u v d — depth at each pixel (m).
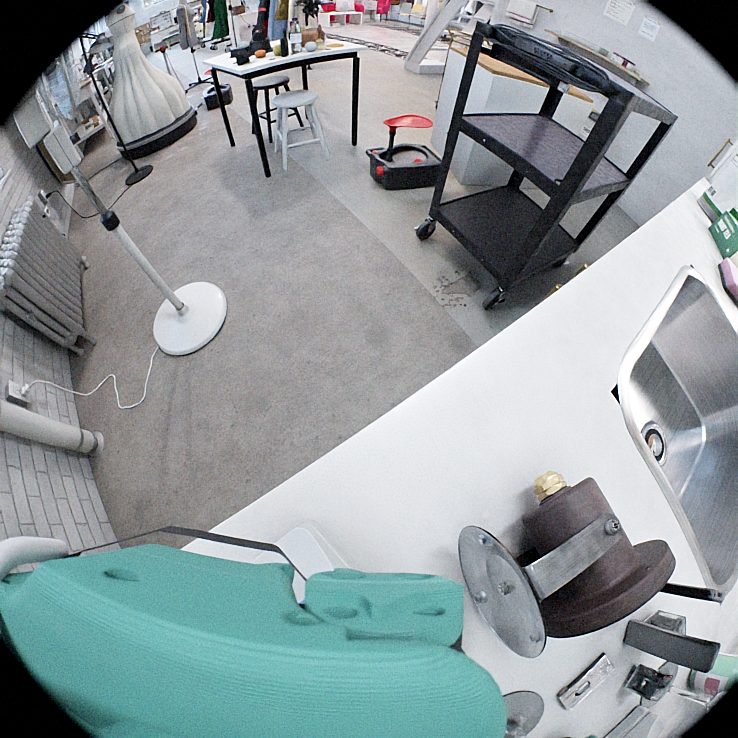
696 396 0.433
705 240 0.400
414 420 0.214
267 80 1.431
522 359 0.239
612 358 0.250
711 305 0.340
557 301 0.266
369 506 0.191
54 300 0.840
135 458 0.985
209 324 1.181
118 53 0.835
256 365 1.169
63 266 0.992
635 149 1.480
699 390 0.423
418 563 0.180
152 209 1.473
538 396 0.228
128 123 1.399
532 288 1.436
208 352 1.170
